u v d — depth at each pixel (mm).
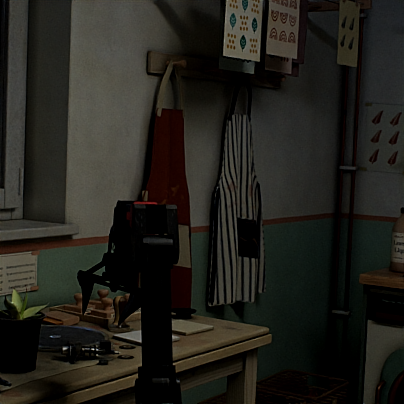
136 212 1817
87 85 2841
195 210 3363
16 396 1831
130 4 2978
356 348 4266
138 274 3021
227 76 3429
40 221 2861
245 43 2938
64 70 2789
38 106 2854
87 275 2062
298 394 3510
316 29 4000
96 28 2855
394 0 4098
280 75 3742
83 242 2881
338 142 4253
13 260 2638
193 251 3372
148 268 1795
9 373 1996
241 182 3523
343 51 3499
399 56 4095
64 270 2821
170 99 3190
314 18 3978
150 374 1754
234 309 3631
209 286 3432
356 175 4232
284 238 3912
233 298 3450
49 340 2291
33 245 2705
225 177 3436
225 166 3437
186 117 3274
